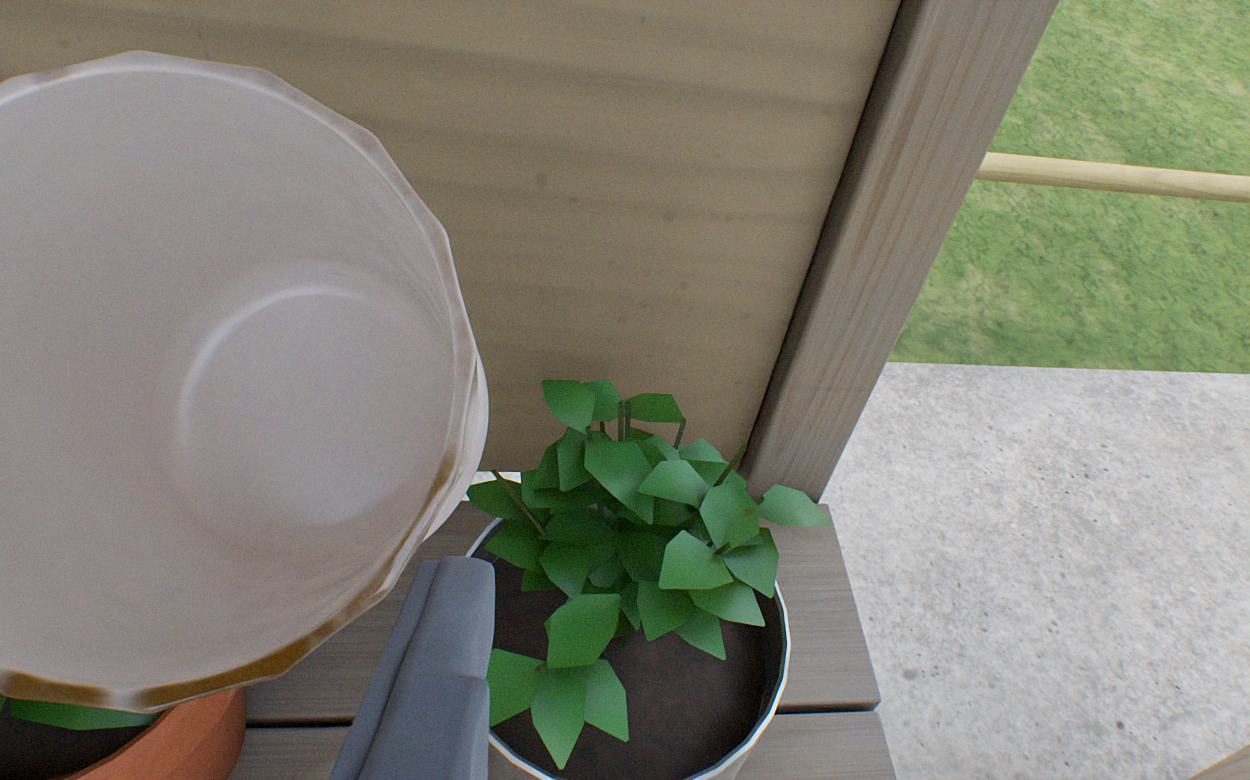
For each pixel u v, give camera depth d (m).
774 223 0.376
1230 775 1.091
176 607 0.141
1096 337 2.043
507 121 0.330
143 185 0.143
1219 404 1.932
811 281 0.398
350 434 0.192
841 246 0.370
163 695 0.107
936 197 0.354
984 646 1.427
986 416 1.808
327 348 0.193
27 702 0.256
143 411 0.179
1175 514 1.685
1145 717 1.374
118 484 0.164
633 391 0.450
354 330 0.194
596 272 0.389
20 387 0.144
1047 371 1.933
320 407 0.192
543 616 0.336
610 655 0.328
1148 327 2.097
